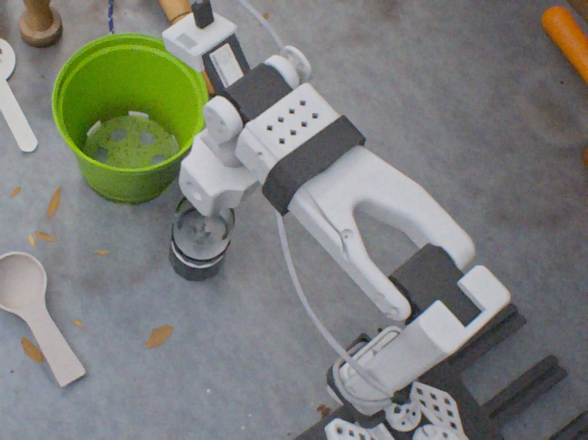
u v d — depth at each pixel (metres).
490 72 0.818
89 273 0.743
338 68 0.817
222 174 0.559
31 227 0.757
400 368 0.491
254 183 0.560
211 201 0.561
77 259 0.747
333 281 0.742
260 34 0.829
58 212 0.762
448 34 0.832
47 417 0.699
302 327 0.728
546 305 0.736
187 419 0.700
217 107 0.488
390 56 0.822
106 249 0.751
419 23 0.836
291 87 0.493
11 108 0.795
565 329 0.729
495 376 0.713
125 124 0.792
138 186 0.712
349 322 0.730
